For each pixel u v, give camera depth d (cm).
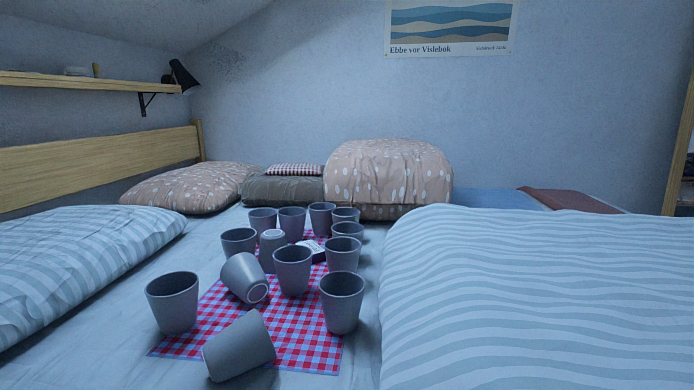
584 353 36.7
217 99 171.7
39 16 96.9
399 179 100.0
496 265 56.1
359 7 150.6
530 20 143.9
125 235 76.7
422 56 152.9
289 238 93.1
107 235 73.5
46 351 54.1
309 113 167.7
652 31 139.8
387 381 41.3
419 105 159.8
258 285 64.4
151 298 53.4
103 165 116.5
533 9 142.6
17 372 50.2
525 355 36.6
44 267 60.2
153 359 52.4
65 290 60.2
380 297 59.9
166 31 136.4
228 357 46.0
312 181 124.3
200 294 69.5
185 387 47.4
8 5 88.3
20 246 65.3
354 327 58.0
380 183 100.9
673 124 149.0
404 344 45.1
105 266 68.8
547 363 35.3
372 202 101.4
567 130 154.9
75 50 110.3
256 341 47.4
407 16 149.1
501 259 57.6
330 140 170.5
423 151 116.4
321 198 120.1
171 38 144.1
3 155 86.8
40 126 100.4
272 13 156.0
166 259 84.4
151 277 75.9
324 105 165.6
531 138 157.9
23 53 95.2
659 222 75.2
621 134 152.7
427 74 155.3
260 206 126.4
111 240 73.0
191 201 111.0
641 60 143.3
